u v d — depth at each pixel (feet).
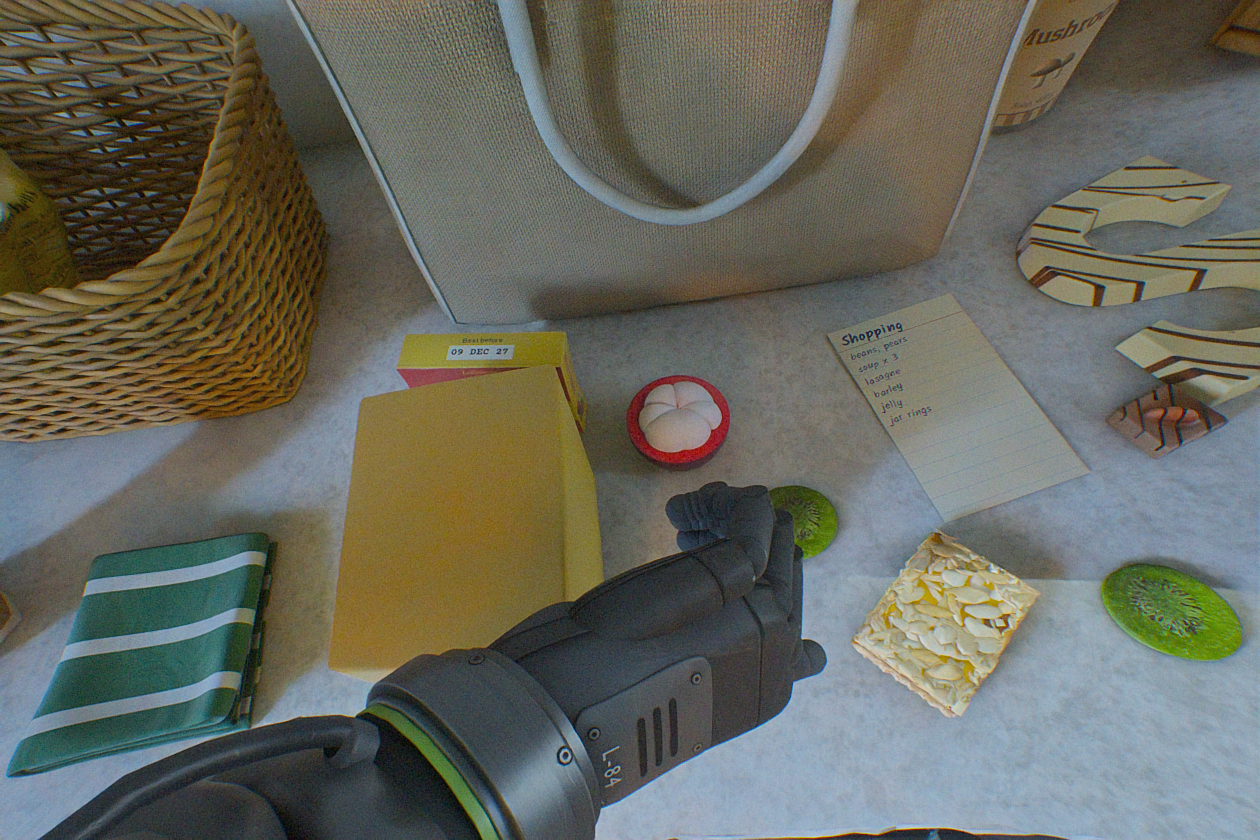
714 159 1.153
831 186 1.217
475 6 0.909
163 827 0.402
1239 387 1.218
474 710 0.466
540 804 0.448
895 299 1.455
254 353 1.372
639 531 1.275
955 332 1.388
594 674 0.541
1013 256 1.468
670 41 0.983
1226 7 1.701
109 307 1.099
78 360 1.216
